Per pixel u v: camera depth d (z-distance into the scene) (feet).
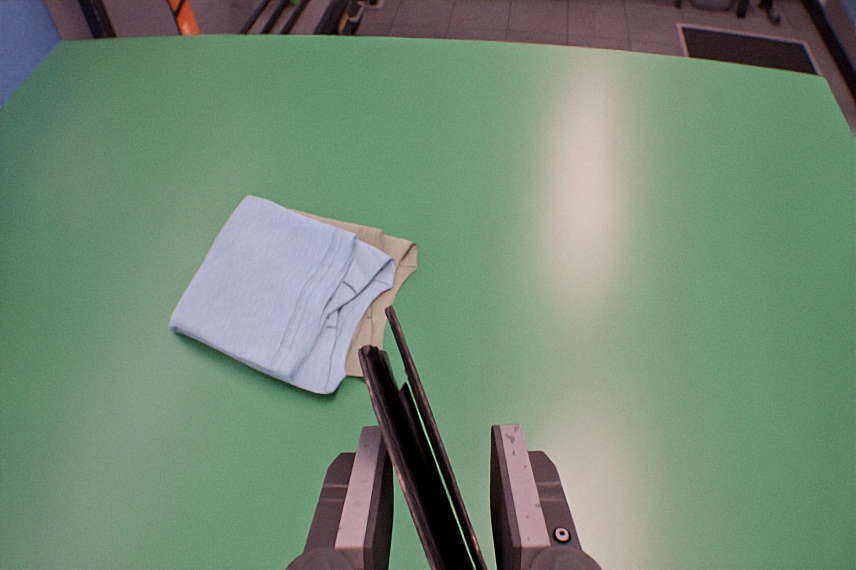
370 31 8.330
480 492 1.205
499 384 1.356
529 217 1.680
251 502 1.222
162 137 2.063
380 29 8.345
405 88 2.127
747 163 1.766
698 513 1.140
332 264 1.526
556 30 8.011
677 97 1.994
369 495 0.320
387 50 2.301
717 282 1.491
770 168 1.747
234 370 1.429
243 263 1.514
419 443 0.413
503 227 1.663
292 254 1.552
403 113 2.033
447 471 0.331
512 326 1.453
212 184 1.873
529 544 0.282
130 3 5.144
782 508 1.125
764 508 1.130
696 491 1.168
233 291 1.482
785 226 1.595
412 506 0.321
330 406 1.351
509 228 1.659
